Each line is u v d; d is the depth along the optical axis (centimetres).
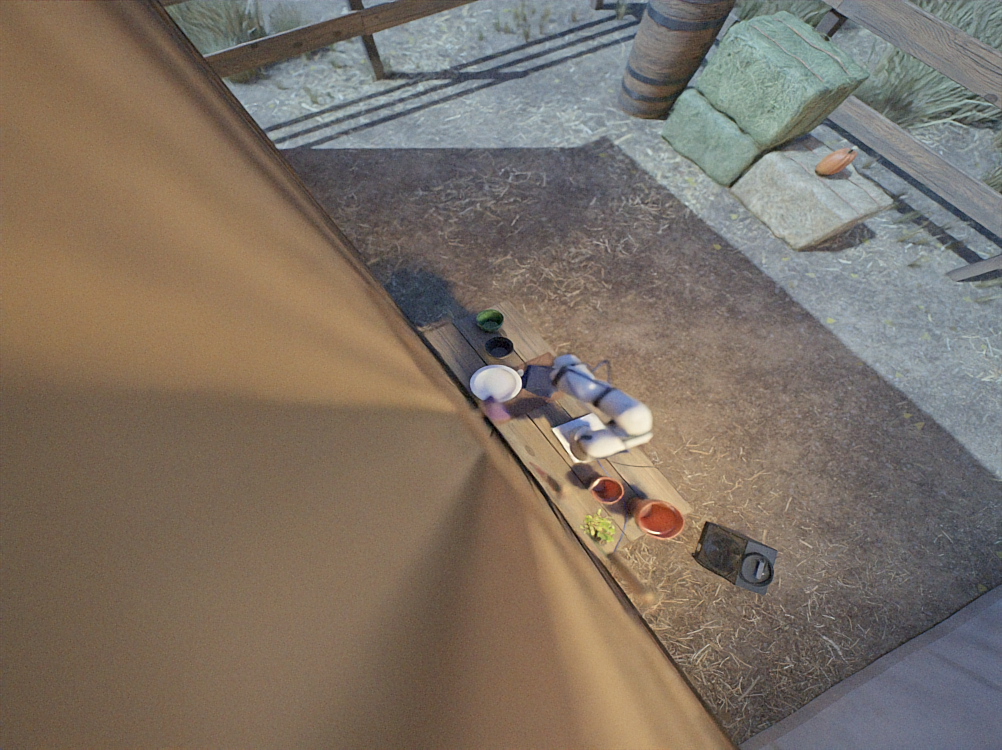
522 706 8.4
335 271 36.8
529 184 231.1
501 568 15.0
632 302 205.7
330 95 252.4
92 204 7.4
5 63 8.3
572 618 21.8
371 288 50.4
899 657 150.7
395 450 13.8
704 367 193.9
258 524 5.4
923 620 158.8
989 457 178.8
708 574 164.9
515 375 112.4
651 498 104.7
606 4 281.7
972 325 199.5
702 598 162.1
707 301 205.4
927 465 178.0
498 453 43.6
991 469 177.1
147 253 6.2
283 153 240.7
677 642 157.3
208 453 5.5
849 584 163.1
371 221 223.9
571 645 16.3
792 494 174.6
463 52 267.4
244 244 15.2
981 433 182.2
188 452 5.2
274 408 8.1
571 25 274.9
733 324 201.1
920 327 199.5
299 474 7.2
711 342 198.1
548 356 117.4
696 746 27.6
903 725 129.2
